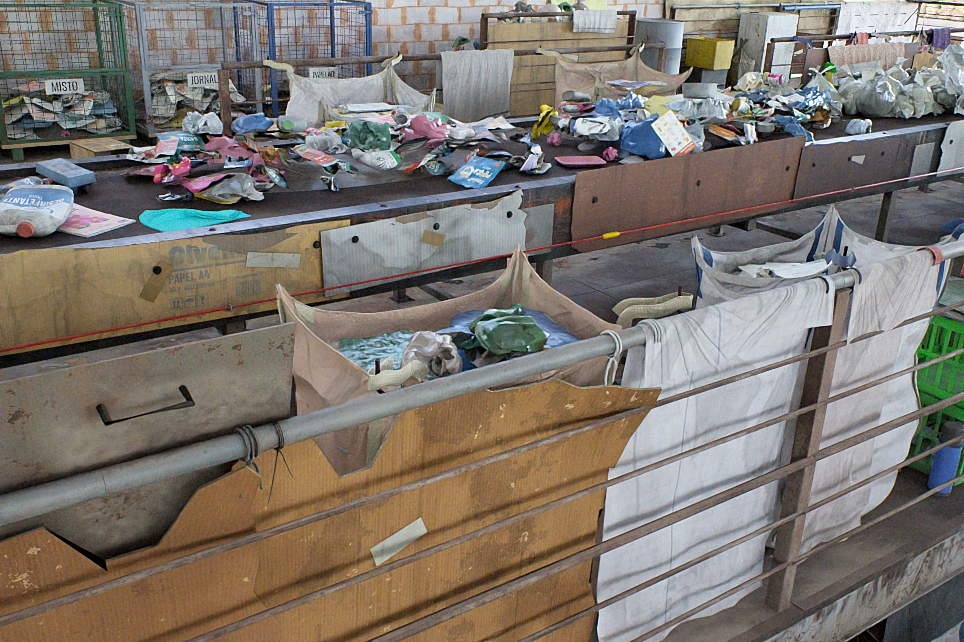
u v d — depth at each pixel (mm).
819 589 2825
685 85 4584
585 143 4621
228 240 2987
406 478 1816
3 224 2939
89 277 2775
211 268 2985
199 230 2988
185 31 8596
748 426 2425
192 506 1517
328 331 2277
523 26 8681
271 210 3352
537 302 2539
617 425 2066
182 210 3203
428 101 5686
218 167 3911
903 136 4985
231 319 3093
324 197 3540
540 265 3832
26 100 7477
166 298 2932
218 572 1618
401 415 1756
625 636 2412
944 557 3182
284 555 1706
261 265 3078
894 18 14382
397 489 1714
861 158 4801
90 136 7597
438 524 1906
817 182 4659
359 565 1818
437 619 1884
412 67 10051
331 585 1710
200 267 2963
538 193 3671
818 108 5221
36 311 2720
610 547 2133
